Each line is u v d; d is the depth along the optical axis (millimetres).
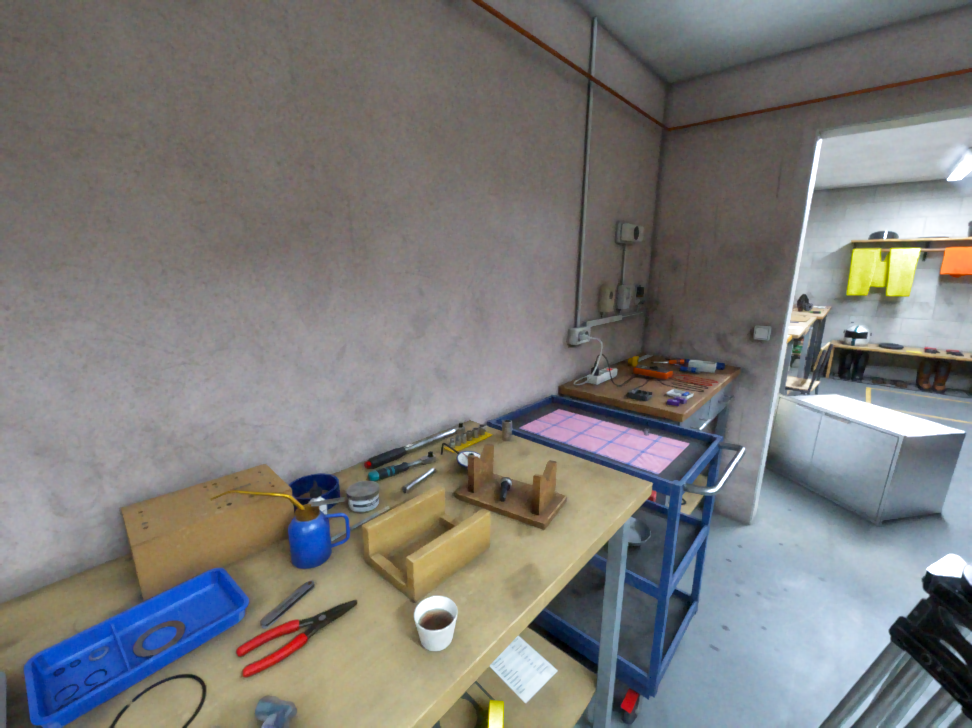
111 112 692
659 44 1865
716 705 1408
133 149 719
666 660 1320
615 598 1139
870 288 5343
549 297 1752
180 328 810
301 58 895
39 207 650
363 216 1061
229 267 856
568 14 1549
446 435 1334
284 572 757
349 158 1009
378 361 1164
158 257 768
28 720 512
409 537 838
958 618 675
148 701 534
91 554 763
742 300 2223
